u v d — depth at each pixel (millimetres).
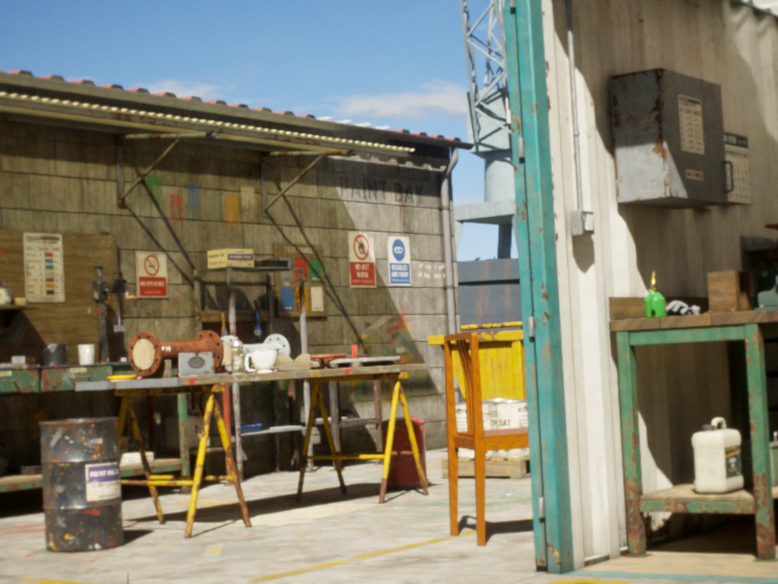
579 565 5473
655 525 6051
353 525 7327
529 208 5454
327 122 11737
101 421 6841
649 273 6137
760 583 4907
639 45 6190
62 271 9685
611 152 5938
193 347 7615
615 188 5936
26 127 9586
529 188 5454
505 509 7700
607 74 5954
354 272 12242
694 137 5986
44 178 9679
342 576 5601
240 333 11085
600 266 5756
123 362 9481
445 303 13274
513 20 5503
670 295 6303
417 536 6736
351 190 12292
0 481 8489
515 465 9518
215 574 5830
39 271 9530
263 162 11418
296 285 11614
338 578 5555
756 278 6256
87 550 6777
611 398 5815
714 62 6840
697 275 6531
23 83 9334
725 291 6031
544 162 5468
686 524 6280
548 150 5498
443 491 8919
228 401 10260
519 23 5482
